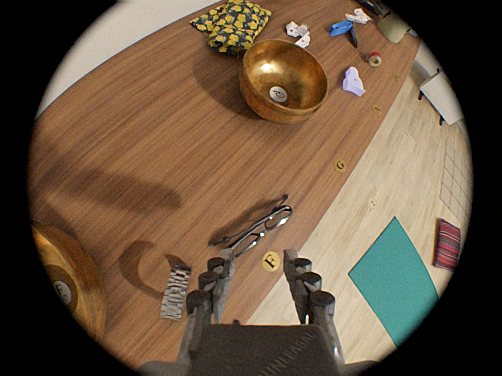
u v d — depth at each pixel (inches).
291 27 16.72
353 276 46.13
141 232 10.56
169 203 11.29
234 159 12.87
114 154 11.18
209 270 6.05
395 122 63.70
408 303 48.05
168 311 7.71
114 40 11.95
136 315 9.45
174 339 9.57
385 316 45.52
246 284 11.18
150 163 11.57
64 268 8.41
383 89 18.45
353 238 48.82
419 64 75.50
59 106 10.94
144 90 12.58
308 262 6.04
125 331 9.08
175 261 10.62
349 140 15.55
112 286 9.52
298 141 14.36
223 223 11.72
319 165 14.28
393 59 20.65
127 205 10.71
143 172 11.35
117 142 11.38
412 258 51.77
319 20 18.95
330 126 15.43
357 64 18.42
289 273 6.01
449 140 71.59
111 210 10.44
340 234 48.21
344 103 16.47
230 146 13.02
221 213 11.83
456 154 70.63
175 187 11.58
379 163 57.01
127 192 10.88
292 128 14.52
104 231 10.09
